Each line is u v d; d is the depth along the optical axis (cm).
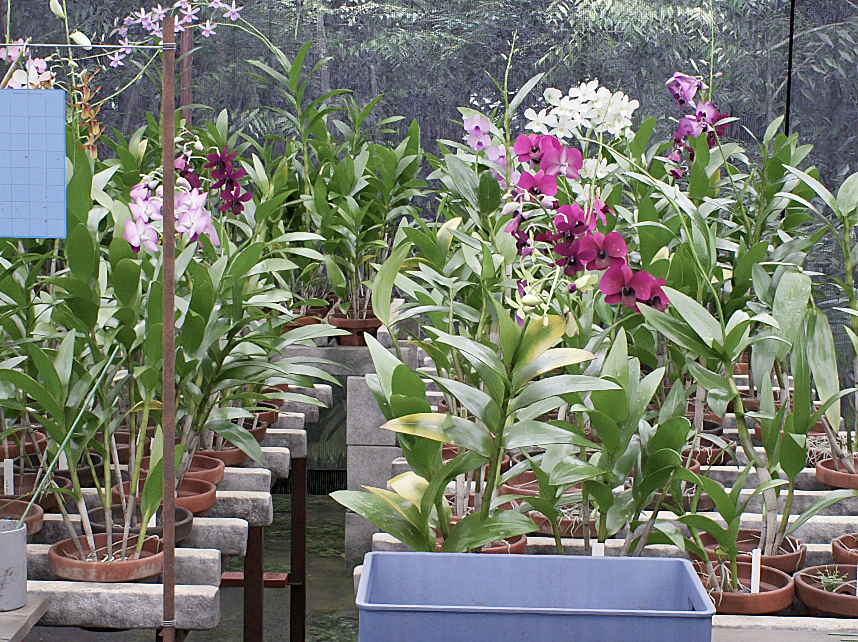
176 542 264.4
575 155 311.8
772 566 248.7
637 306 288.4
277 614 491.5
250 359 301.0
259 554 332.9
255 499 294.4
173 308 225.5
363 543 528.9
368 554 219.0
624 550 235.2
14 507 275.2
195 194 257.1
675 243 414.0
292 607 419.7
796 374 253.9
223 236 290.0
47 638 465.3
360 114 605.1
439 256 364.3
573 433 219.2
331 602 504.3
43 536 276.1
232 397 319.2
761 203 448.4
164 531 228.9
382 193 542.8
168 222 223.6
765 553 259.3
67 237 261.3
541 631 196.5
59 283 258.7
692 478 224.5
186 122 625.1
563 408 315.6
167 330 225.4
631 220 388.9
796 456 253.5
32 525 264.3
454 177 285.0
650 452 231.5
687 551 265.3
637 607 219.9
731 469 324.7
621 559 219.2
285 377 336.5
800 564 252.0
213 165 275.9
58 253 549.0
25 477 295.5
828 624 225.7
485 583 219.9
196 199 256.7
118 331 250.8
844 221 328.7
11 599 224.5
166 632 230.5
